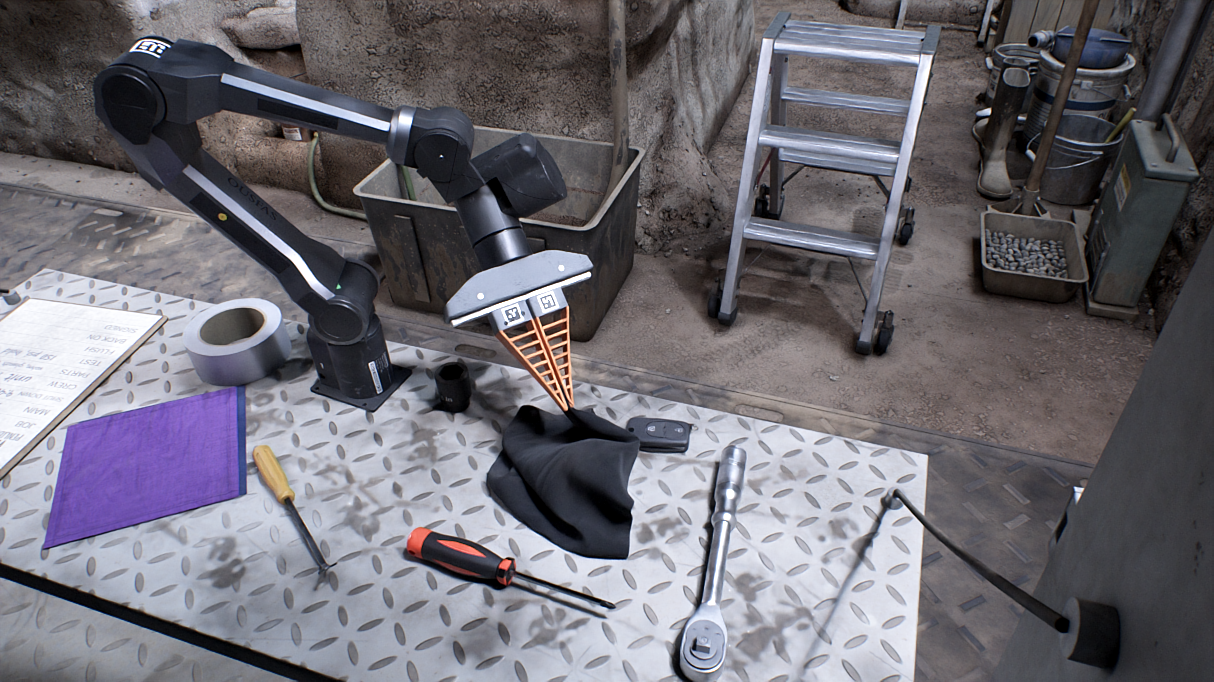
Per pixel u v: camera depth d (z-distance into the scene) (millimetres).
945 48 4168
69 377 1024
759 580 775
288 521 845
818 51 2127
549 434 904
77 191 3235
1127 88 3071
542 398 978
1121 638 306
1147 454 315
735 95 3707
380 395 983
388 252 2437
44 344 1077
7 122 3474
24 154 3494
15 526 850
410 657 724
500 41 2536
